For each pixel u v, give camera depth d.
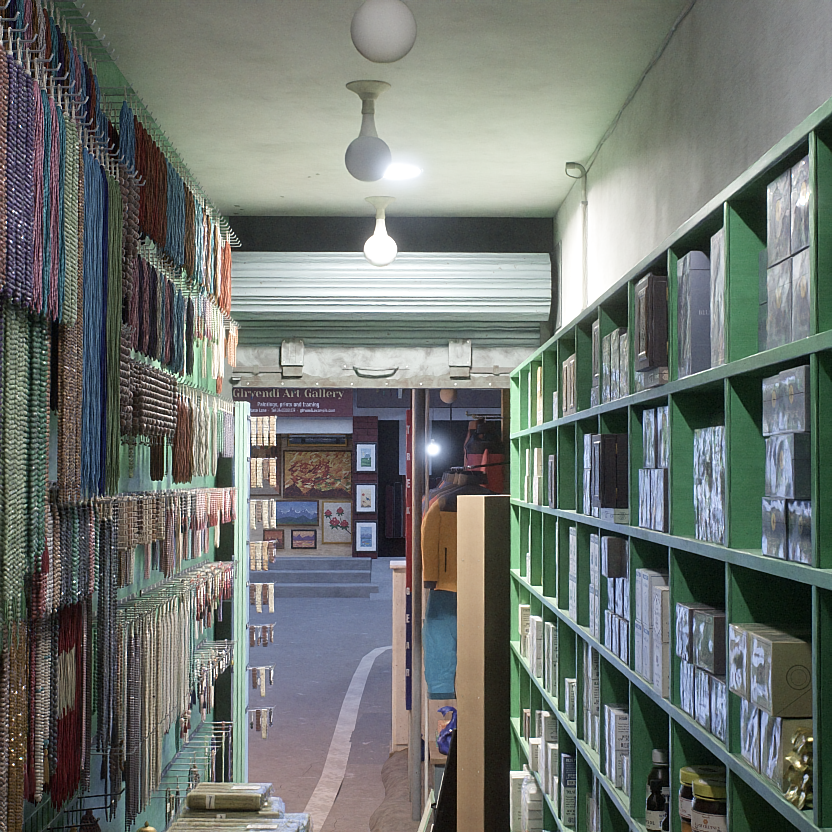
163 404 4.311
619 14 3.794
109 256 3.200
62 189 2.648
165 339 4.364
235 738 6.455
